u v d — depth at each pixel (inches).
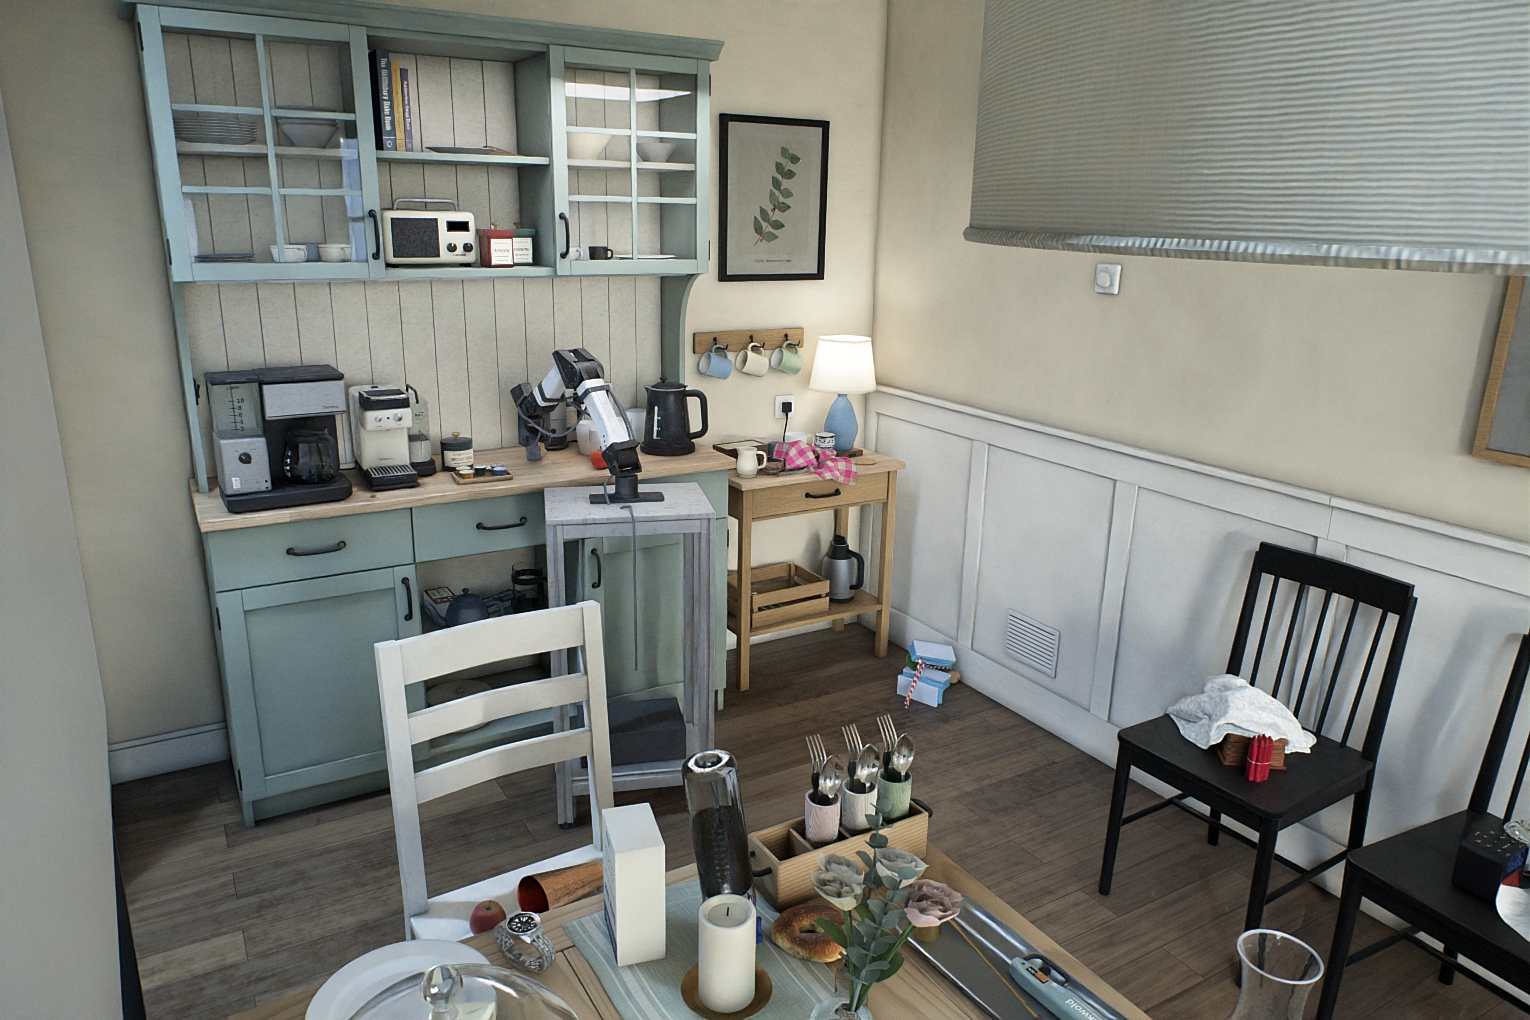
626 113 132.17
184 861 107.61
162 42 96.03
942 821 117.31
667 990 50.18
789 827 58.95
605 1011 48.85
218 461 105.24
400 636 115.95
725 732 136.29
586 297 135.47
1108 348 122.62
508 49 113.29
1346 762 95.89
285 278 106.00
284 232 115.81
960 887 58.33
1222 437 111.06
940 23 140.01
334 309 120.38
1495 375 87.05
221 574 104.91
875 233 157.39
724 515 133.85
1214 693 99.64
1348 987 93.13
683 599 134.24
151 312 112.25
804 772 126.97
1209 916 102.24
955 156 140.73
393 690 69.70
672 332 139.22
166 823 114.08
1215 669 115.27
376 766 118.27
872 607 156.94
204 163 110.37
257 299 116.11
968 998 50.10
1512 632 89.14
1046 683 138.17
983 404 142.09
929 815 61.18
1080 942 98.22
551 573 105.94
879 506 165.30
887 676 153.64
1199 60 10.30
